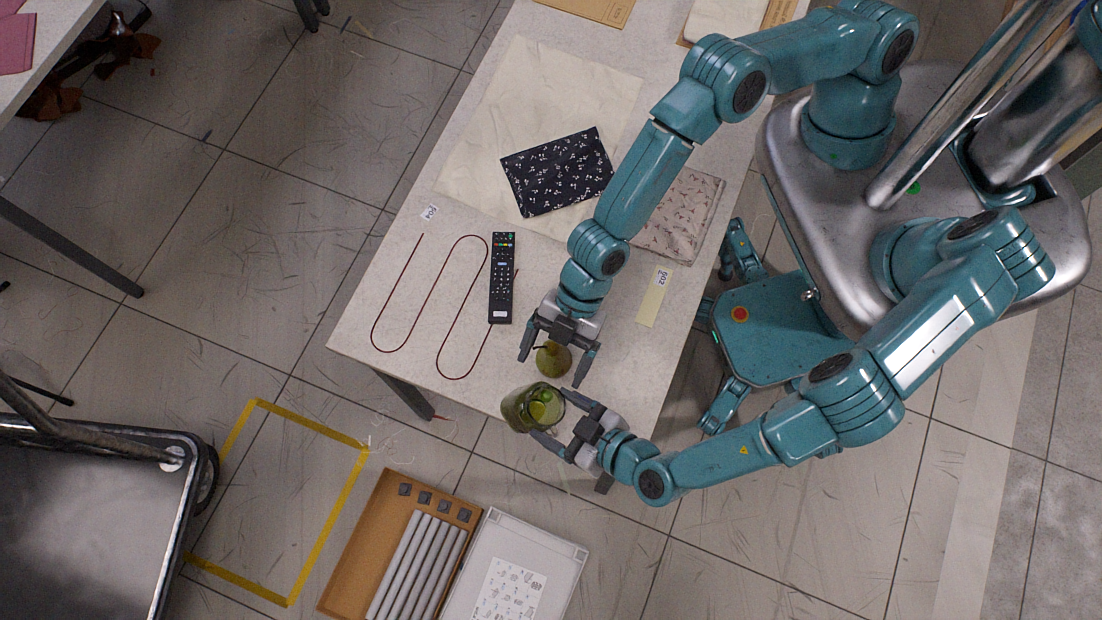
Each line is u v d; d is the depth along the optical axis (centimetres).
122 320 215.5
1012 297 88.2
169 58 249.6
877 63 103.4
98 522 166.9
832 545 192.8
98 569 163.3
